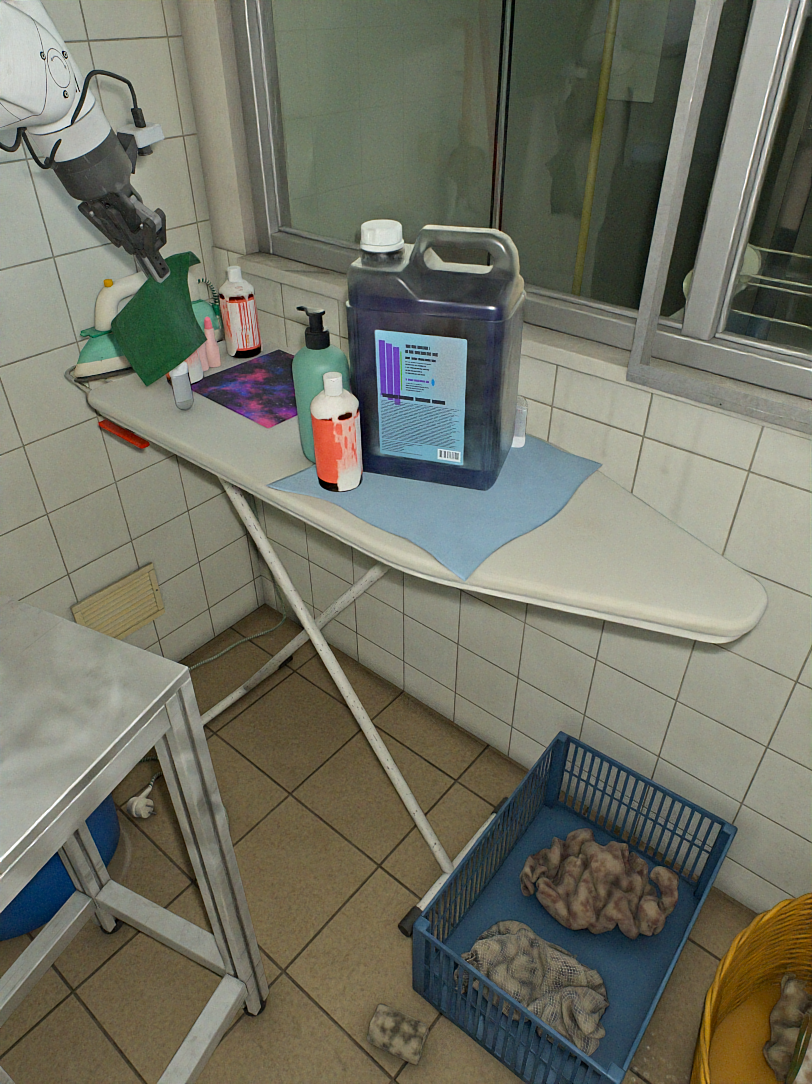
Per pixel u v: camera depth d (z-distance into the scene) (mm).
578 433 1135
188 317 960
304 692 1799
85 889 1243
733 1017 1223
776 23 783
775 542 1011
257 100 1294
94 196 783
